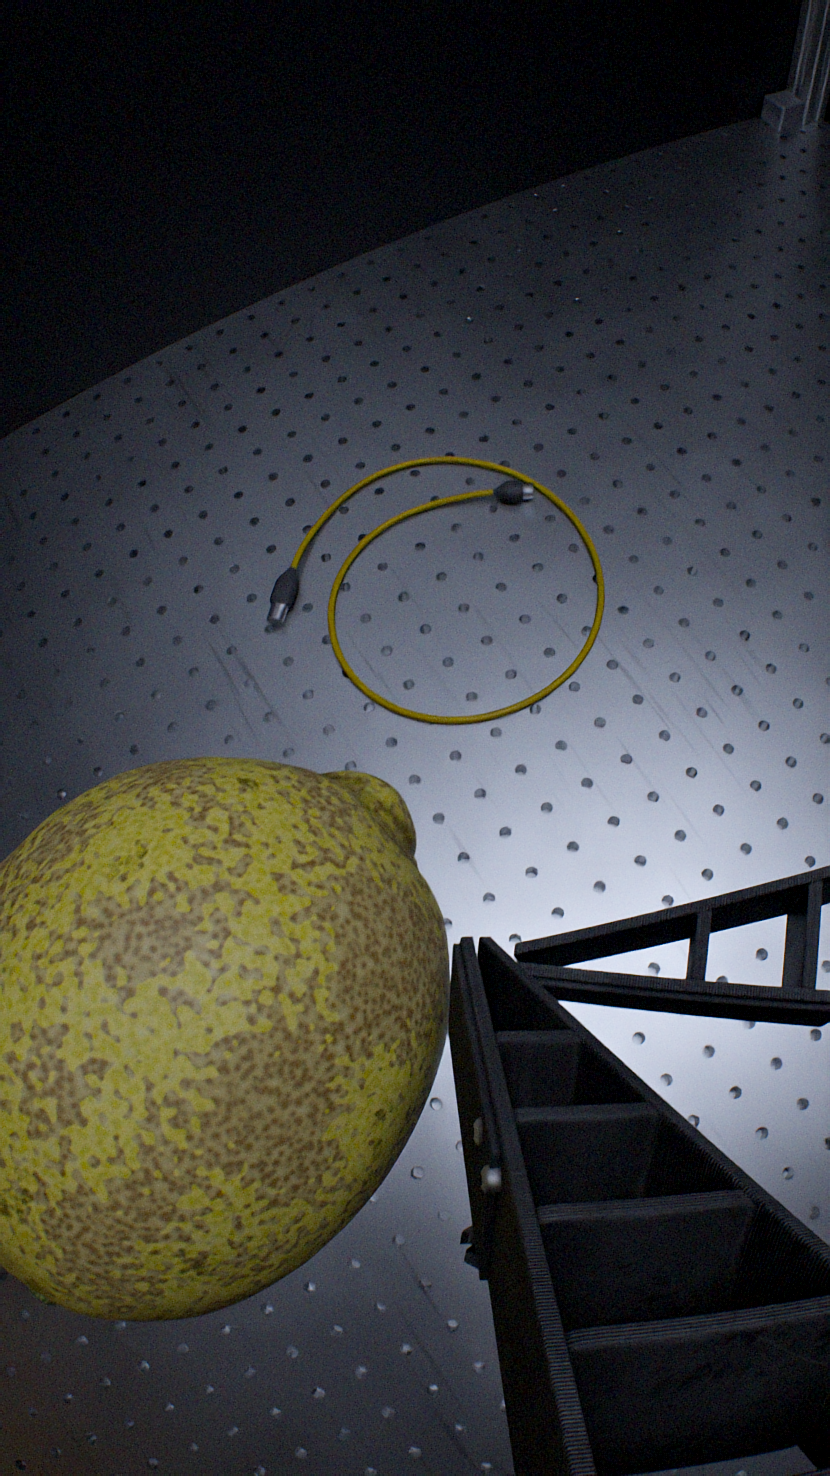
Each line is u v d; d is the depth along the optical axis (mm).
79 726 539
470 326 634
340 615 553
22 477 615
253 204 583
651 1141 93
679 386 603
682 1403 66
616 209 678
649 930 130
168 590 569
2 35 388
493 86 587
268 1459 384
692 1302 82
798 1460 365
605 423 594
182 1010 108
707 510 564
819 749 503
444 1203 431
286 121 537
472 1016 111
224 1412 394
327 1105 114
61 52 416
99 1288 107
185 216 563
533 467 584
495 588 553
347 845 130
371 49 517
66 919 112
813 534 554
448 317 639
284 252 633
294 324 648
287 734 527
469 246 669
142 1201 103
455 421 602
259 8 454
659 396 600
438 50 540
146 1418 393
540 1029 115
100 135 478
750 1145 430
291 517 582
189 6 432
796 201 677
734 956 465
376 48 518
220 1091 107
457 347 627
